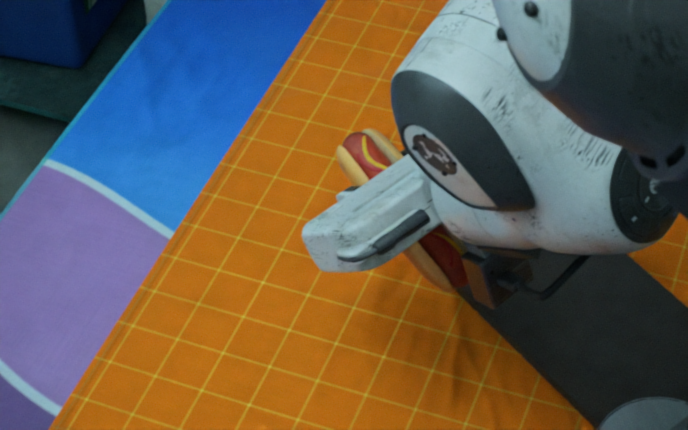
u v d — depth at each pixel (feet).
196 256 3.940
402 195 3.082
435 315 3.776
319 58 4.575
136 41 4.657
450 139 2.546
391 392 3.589
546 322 3.675
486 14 2.573
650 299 3.729
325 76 4.508
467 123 2.524
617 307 3.710
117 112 4.395
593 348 3.609
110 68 8.070
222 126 4.341
